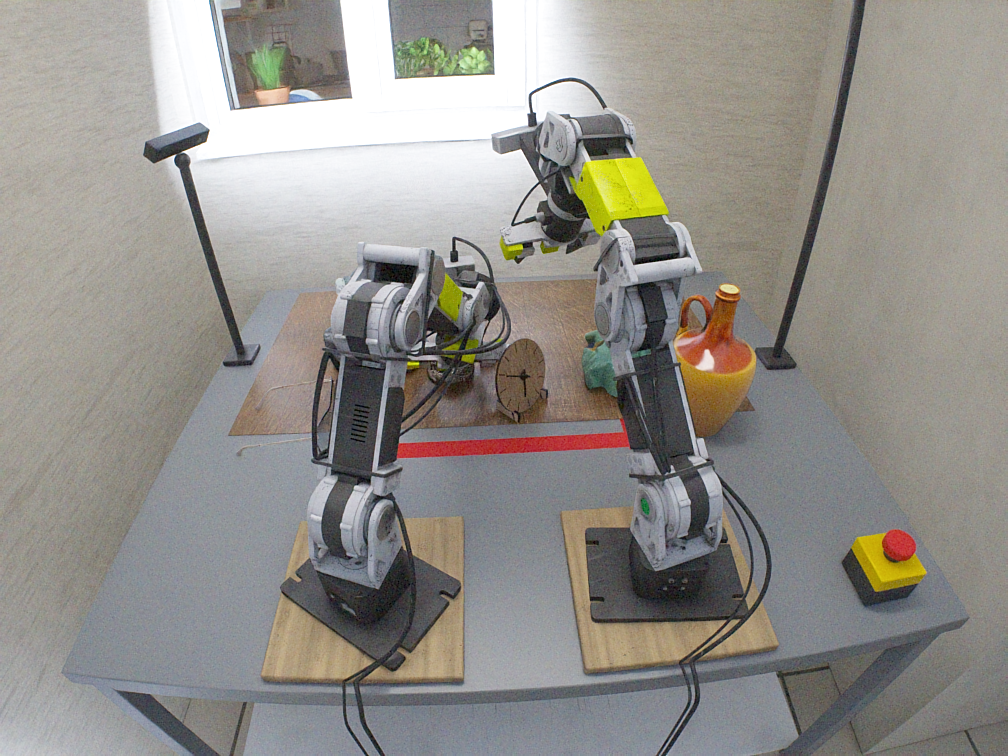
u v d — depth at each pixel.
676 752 0.930
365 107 1.338
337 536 0.521
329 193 1.406
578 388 0.950
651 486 0.550
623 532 0.678
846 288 1.215
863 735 1.064
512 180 1.397
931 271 0.921
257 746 0.945
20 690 0.712
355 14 1.202
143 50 1.091
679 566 0.569
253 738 0.957
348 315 0.510
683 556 0.568
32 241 0.815
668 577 0.572
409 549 0.551
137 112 1.097
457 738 0.972
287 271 1.537
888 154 1.013
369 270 0.579
